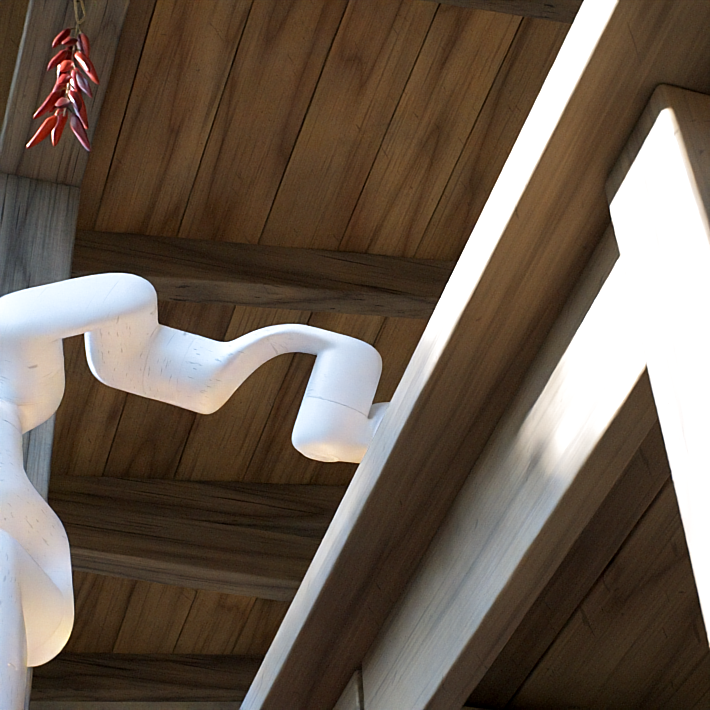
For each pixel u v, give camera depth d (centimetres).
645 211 78.9
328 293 381.1
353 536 106.4
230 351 180.2
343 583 110.2
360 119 361.0
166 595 489.0
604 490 86.5
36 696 493.0
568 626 115.8
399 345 422.4
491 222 89.3
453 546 102.3
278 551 435.1
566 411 88.3
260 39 338.6
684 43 78.7
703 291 71.2
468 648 97.1
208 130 354.8
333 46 343.8
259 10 332.8
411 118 363.9
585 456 84.7
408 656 106.9
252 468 449.7
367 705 113.8
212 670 515.0
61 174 321.7
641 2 76.8
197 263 372.6
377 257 393.5
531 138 85.3
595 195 85.8
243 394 424.7
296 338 180.7
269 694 120.4
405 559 108.6
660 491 105.2
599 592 112.7
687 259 73.4
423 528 106.2
